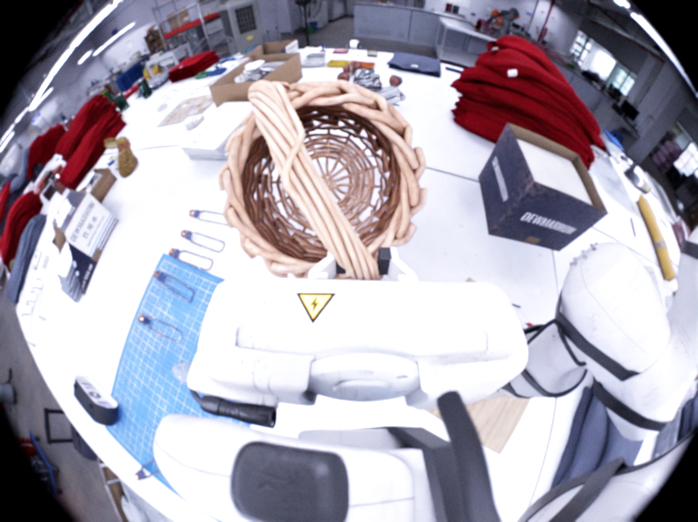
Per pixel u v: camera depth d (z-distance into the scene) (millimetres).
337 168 671
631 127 2123
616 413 102
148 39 3512
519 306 467
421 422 400
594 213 383
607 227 625
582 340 150
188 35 3616
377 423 401
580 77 2525
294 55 860
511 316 122
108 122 823
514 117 688
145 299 490
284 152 116
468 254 557
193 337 459
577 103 490
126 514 260
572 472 245
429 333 123
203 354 105
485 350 114
